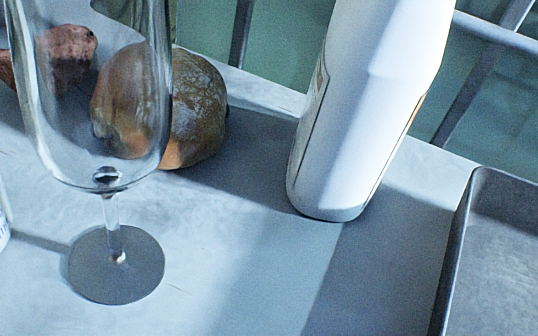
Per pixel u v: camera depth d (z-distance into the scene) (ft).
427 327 1.102
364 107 0.949
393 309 1.118
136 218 1.173
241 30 1.916
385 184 1.338
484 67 1.637
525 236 1.268
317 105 1.021
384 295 1.137
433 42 0.858
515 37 1.501
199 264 1.123
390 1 0.818
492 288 1.169
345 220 1.228
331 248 1.195
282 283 1.122
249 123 1.406
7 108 1.322
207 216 1.203
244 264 1.138
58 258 1.084
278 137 1.388
